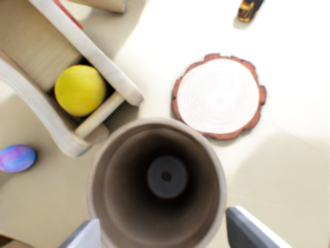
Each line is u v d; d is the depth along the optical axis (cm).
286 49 24.6
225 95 24.2
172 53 27.1
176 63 26.8
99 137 21.8
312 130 22.6
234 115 23.6
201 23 27.2
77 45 17.5
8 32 19.2
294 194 21.8
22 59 19.0
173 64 26.8
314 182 21.8
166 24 28.0
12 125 29.3
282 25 25.2
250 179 22.8
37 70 18.7
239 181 22.9
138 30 28.6
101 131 23.0
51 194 26.5
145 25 28.6
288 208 21.7
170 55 27.1
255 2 24.6
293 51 24.5
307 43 24.4
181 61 26.7
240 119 23.4
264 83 24.4
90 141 17.8
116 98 16.4
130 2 29.7
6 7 19.3
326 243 21.0
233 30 26.2
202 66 25.4
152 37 28.1
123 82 15.8
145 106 26.5
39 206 26.5
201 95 24.7
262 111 23.8
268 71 24.5
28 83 17.6
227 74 24.6
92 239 9.3
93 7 30.6
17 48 19.1
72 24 17.5
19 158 24.9
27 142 28.5
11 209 27.0
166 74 26.7
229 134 23.4
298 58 24.2
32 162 26.6
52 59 18.7
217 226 13.6
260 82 24.5
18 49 19.0
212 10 27.2
